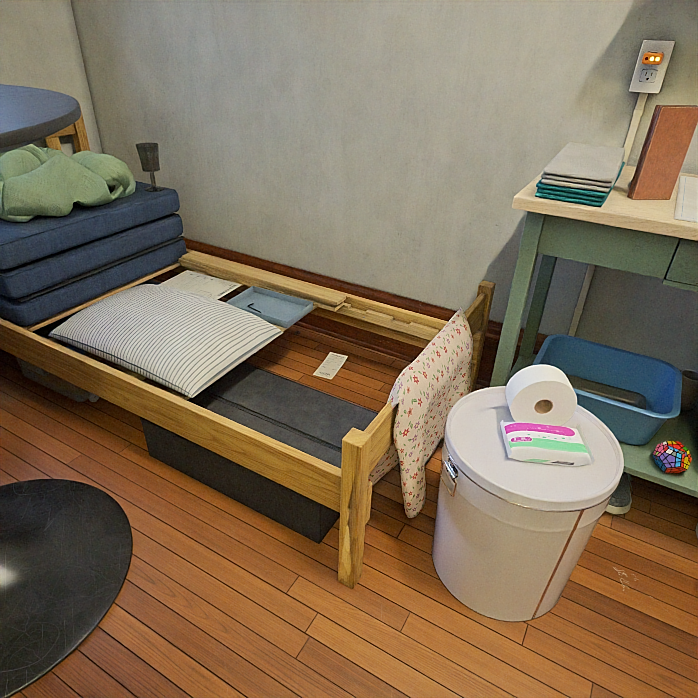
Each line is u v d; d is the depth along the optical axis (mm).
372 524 1447
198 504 1490
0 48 2047
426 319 1816
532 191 1191
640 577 1329
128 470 1593
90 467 1600
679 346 1621
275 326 1792
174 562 1329
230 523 1437
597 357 1617
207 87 2067
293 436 1515
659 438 1451
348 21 1678
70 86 2323
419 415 1241
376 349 2206
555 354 1664
